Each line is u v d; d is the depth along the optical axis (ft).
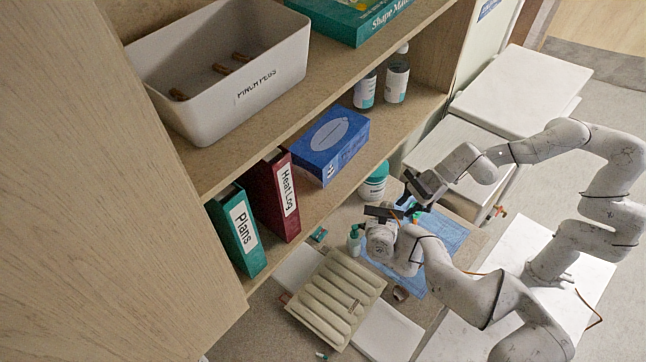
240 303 2.666
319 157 3.251
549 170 9.550
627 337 7.243
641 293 7.711
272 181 2.442
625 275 7.917
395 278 4.793
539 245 5.110
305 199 3.327
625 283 7.820
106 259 1.531
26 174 1.142
